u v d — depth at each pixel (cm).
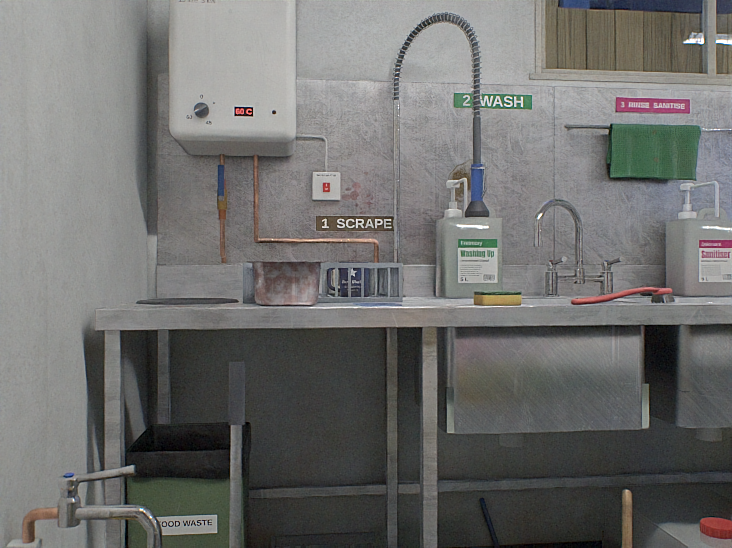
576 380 160.2
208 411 207.8
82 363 141.8
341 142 212.1
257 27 181.0
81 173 141.3
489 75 217.6
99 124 154.7
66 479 104.0
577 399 160.2
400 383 214.3
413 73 214.9
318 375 211.5
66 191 131.9
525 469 218.6
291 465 210.5
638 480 215.2
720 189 225.7
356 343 212.8
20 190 109.5
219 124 179.9
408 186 214.4
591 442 221.0
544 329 159.3
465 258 201.2
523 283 216.6
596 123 221.1
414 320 147.5
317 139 211.3
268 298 148.6
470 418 157.4
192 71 179.1
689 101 224.3
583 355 160.4
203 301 162.0
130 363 184.1
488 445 217.3
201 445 185.9
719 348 164.0
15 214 107.5
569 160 220.1
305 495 203.8
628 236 222.2
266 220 209.6
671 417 167.7
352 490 205.3
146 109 205.1
